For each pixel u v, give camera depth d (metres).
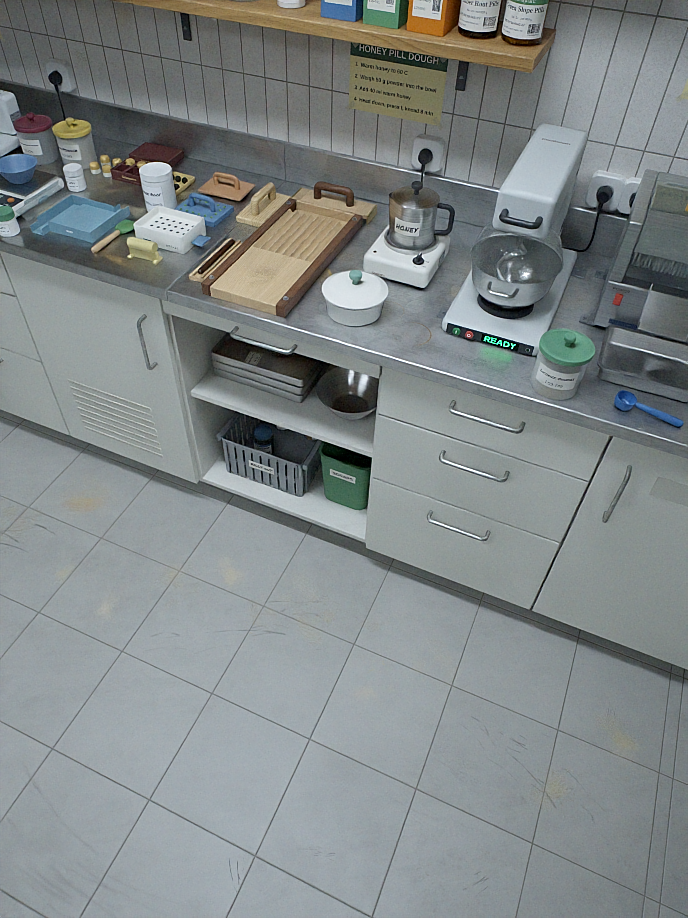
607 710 1.873
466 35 1.455
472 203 1.853
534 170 1.397
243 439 2.319
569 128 1.545
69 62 2.099
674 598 1.677
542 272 1.570
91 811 1.671
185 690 1.882
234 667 1.930
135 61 2.004
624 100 1.559
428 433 1.639
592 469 1.505
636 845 1.650
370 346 1.522
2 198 1.856
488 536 1.782
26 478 2.380
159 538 2.222
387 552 2.059
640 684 1.926
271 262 1.691
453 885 1.584
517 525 1.733
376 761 1.767
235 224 1.866
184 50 1.917
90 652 1.950
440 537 1.900
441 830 1.661
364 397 1.977
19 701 1.850
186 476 2.241
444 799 1.709
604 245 1.783
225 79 1.926
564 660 1.969
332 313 1.564
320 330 1.556
